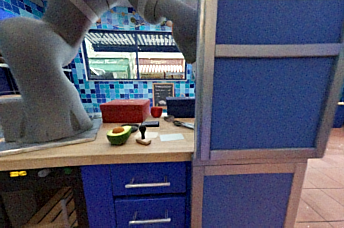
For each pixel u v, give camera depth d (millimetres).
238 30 323
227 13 314
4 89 1938
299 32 334
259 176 458
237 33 324
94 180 495
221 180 452
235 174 450
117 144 508
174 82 3002
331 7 328
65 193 805
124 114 743
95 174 490
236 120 369
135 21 2674
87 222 544
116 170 492
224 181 454
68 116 544
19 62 442
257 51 328
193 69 567
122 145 500
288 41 336
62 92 529
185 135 591
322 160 1885
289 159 449
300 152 392
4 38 420
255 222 504
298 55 336
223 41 326
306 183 1470
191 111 845
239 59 337
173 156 460
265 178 462
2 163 425
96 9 529
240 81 348
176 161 467
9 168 431
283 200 488
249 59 338
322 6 326
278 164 448
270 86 356
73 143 510
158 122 730
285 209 498
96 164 449
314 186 1436
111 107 730
